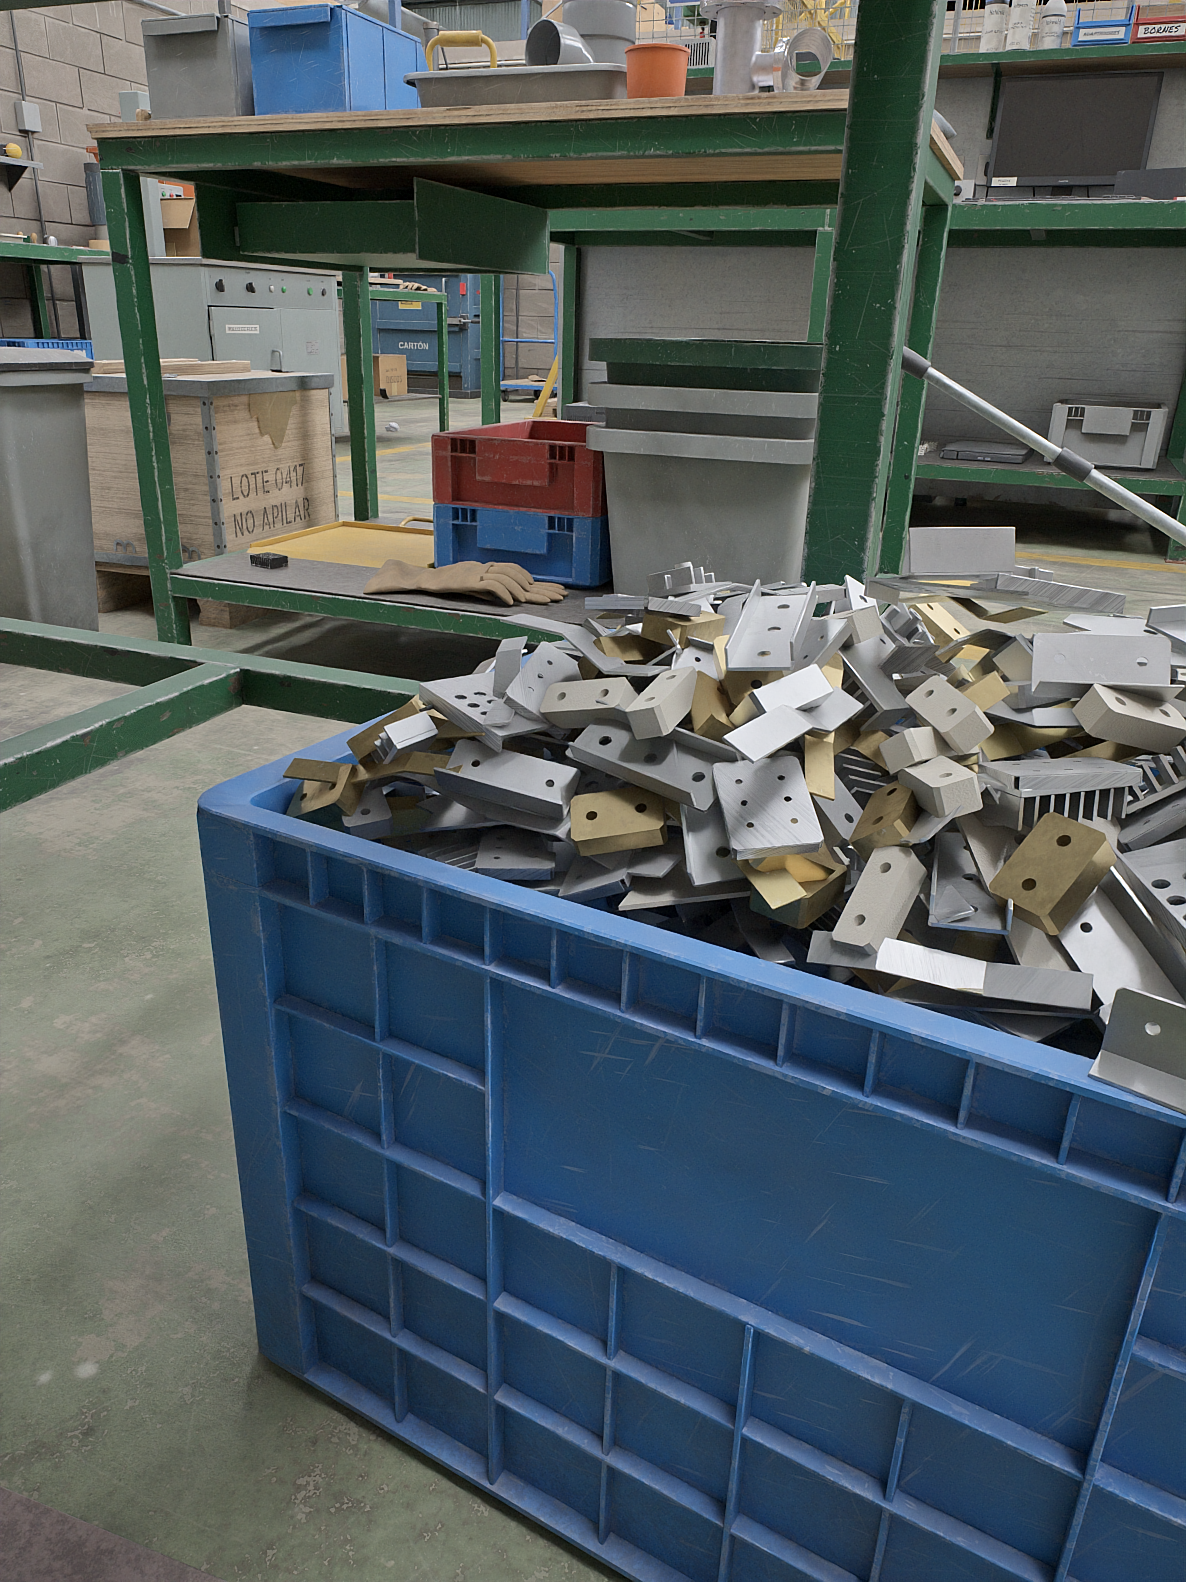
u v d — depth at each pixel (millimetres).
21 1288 700
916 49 706
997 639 516
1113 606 510
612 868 471
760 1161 429
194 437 2047
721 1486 500
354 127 1461
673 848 506
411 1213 551
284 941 533
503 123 1396
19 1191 776
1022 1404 404
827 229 3121
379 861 466
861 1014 371
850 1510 464
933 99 746
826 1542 478
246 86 1552
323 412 2367
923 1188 395
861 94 726
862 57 719
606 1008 428
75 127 6231
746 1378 455
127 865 1238
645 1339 494
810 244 3776
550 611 1659
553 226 3402
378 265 2112
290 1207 584
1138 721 423
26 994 1000
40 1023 960
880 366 778
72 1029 953
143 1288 702
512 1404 546
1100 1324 377
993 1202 383
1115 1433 388
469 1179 515
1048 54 3199
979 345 3732
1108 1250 367
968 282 3680
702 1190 449
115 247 1667
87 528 1960
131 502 2144
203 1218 758
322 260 1985
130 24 6457
